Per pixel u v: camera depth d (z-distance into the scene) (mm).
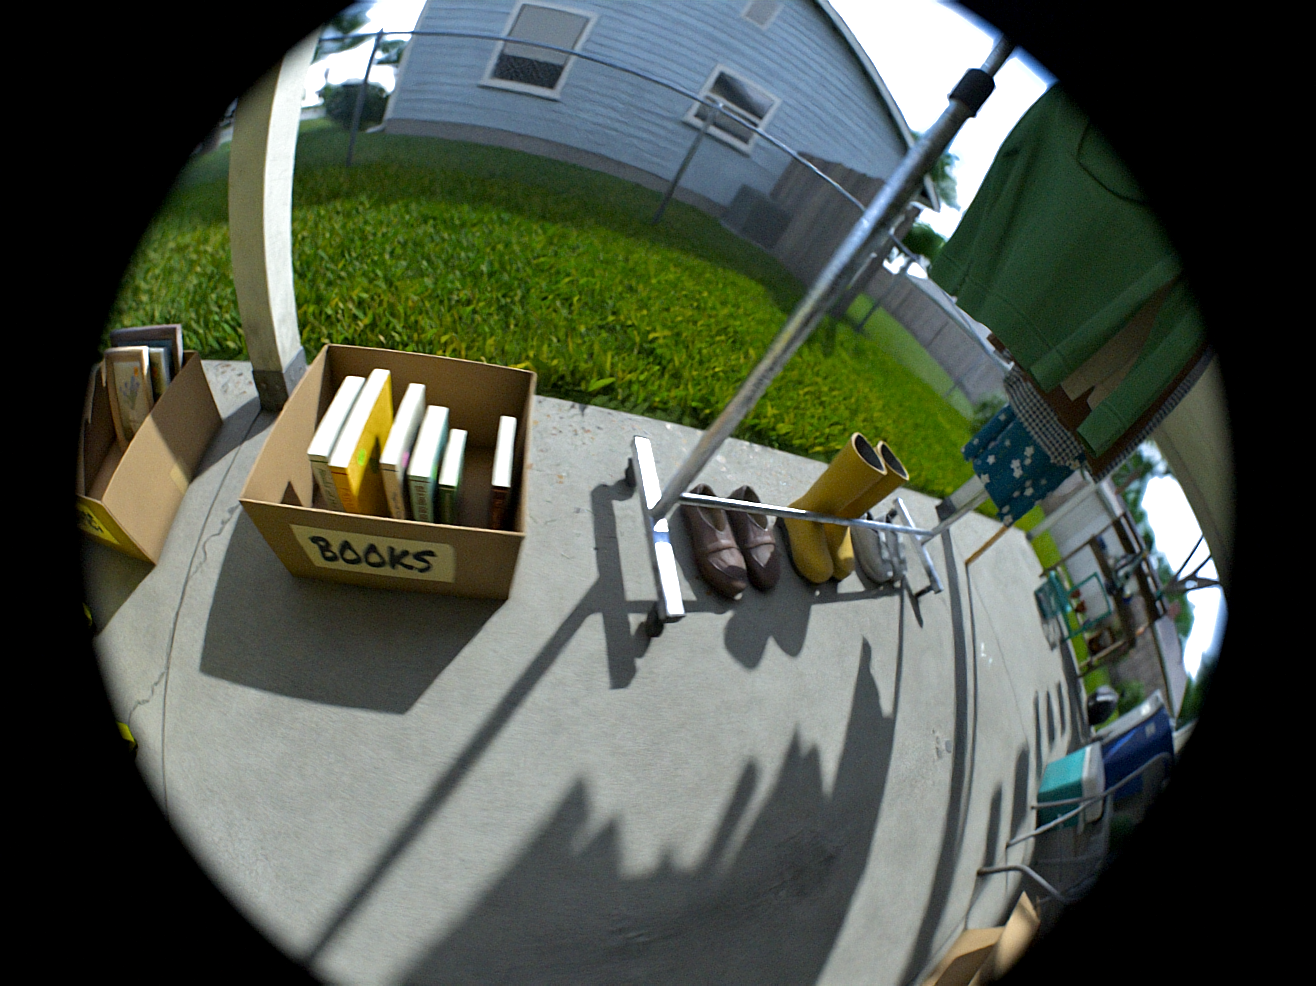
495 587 553
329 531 361
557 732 511
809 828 547
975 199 416
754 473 1121
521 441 622
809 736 680
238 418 479
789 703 712
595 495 814
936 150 203
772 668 748
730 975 306
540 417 876
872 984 284
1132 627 1637
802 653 805
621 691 595
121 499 161
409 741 402
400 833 313
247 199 209
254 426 497
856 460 775
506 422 544
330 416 376
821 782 621
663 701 614
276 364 469
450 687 479
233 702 269
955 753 815
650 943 330
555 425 882
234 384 500
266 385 488
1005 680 1209
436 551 440
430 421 483
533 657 566
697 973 302
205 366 460
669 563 664
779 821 541
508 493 714
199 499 364
